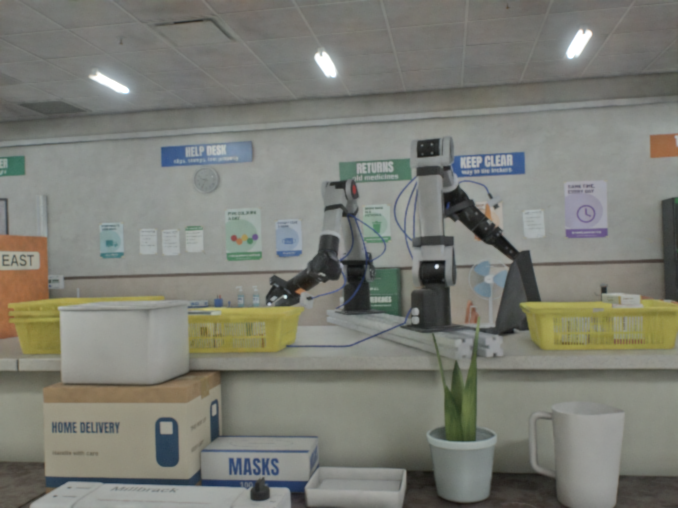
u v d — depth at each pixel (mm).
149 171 7582
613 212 6729
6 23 4809
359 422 1414
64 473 1282
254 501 1001
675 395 1307
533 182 6863
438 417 1385
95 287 7689
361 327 1849
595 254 6756
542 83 6852
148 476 1256
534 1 4705
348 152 7192
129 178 7623
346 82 6664
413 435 1394
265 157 7350
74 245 7736
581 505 1139
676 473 1307
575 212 6790
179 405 1247
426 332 1415
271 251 7334
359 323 1888
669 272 6445
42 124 7812
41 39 5162
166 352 1310
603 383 1330
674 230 6289
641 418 1318
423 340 1449
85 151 7717
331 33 5222
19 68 5877
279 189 7321
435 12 4855
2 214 6690
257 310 1689
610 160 6736
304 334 1837
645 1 4771
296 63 5984
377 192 7137
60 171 7770
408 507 1181
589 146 6771
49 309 1560
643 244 6679
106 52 5518
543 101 6849
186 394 1247
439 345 1369
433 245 1469
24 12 4616
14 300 2022
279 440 1364
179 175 7520
